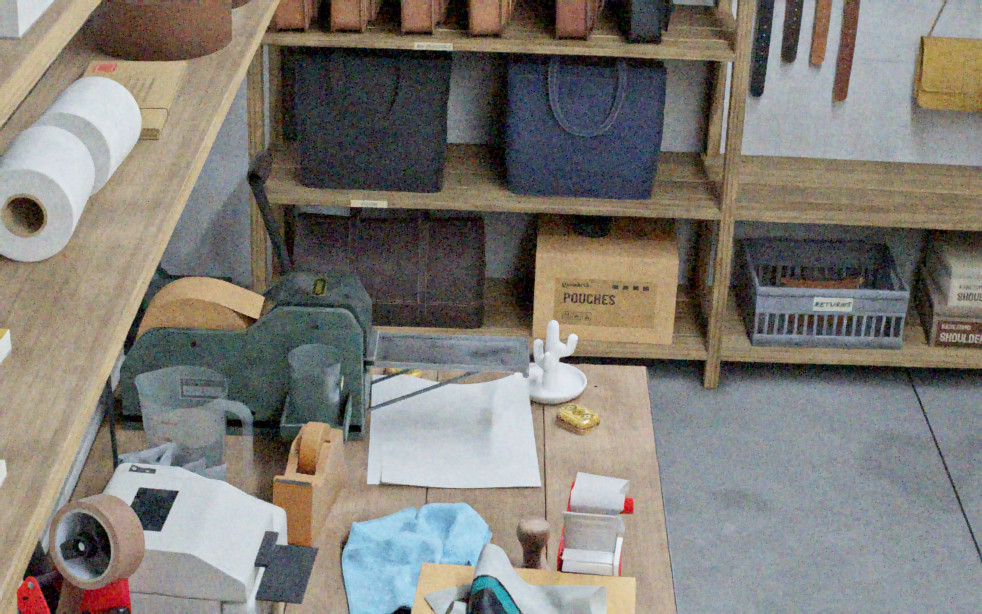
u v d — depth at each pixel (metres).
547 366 2.513
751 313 4.443
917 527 3.840
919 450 4.152
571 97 4.149
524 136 4.181
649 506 2.291
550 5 4.333
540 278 4.346
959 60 4.302
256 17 2.145
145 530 1.933
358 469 2.354
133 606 1.939
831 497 3.951
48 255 1.472
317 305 2.342
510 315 4.534
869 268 4.642
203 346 2.361
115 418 2.453
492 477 2.343
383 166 4.222
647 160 4.196
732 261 4.715
